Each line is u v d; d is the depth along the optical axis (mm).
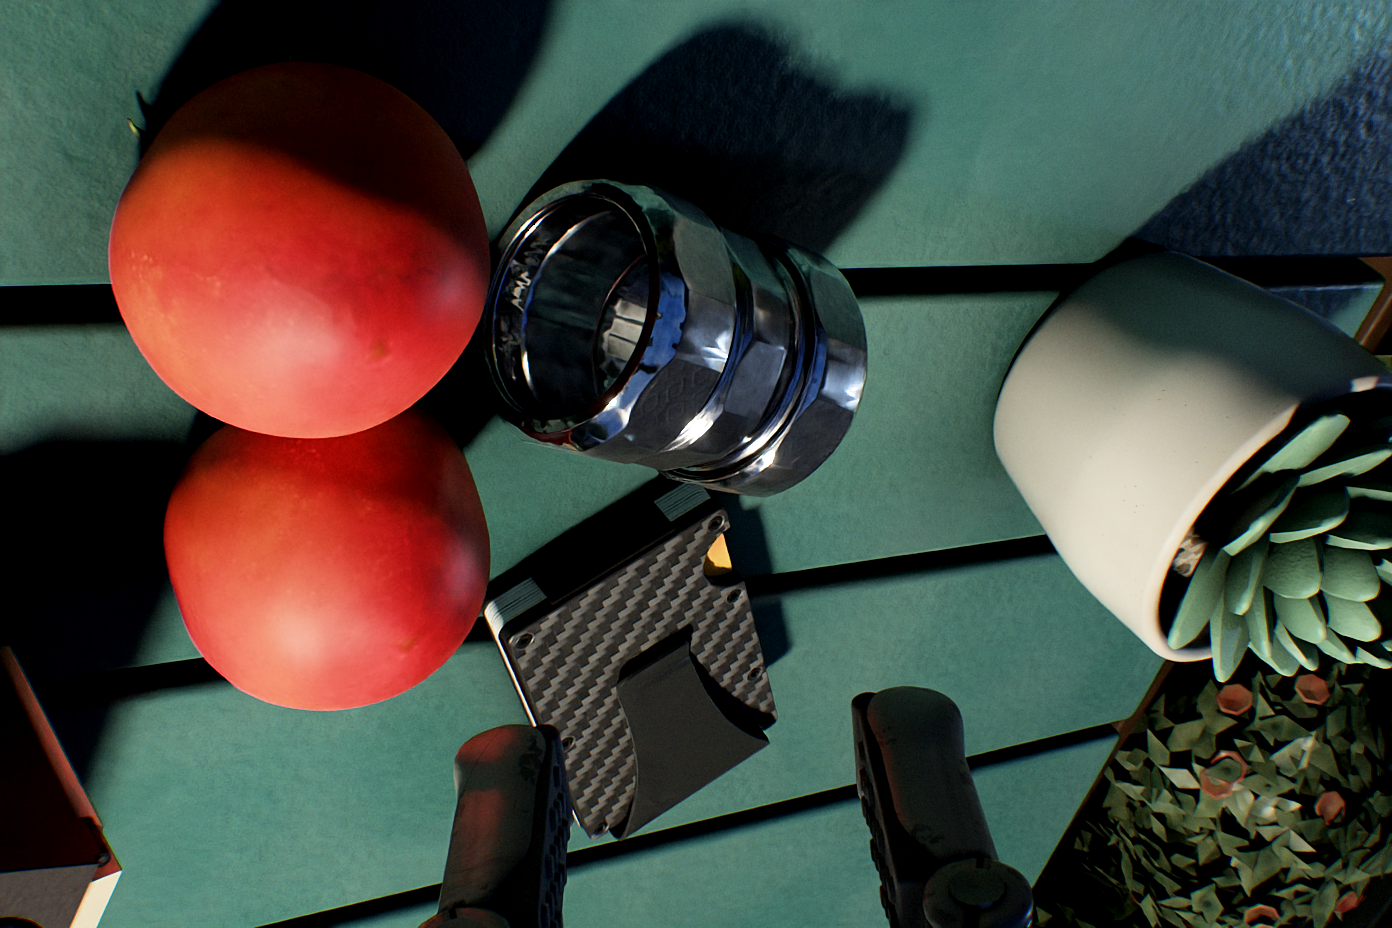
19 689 330
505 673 433
